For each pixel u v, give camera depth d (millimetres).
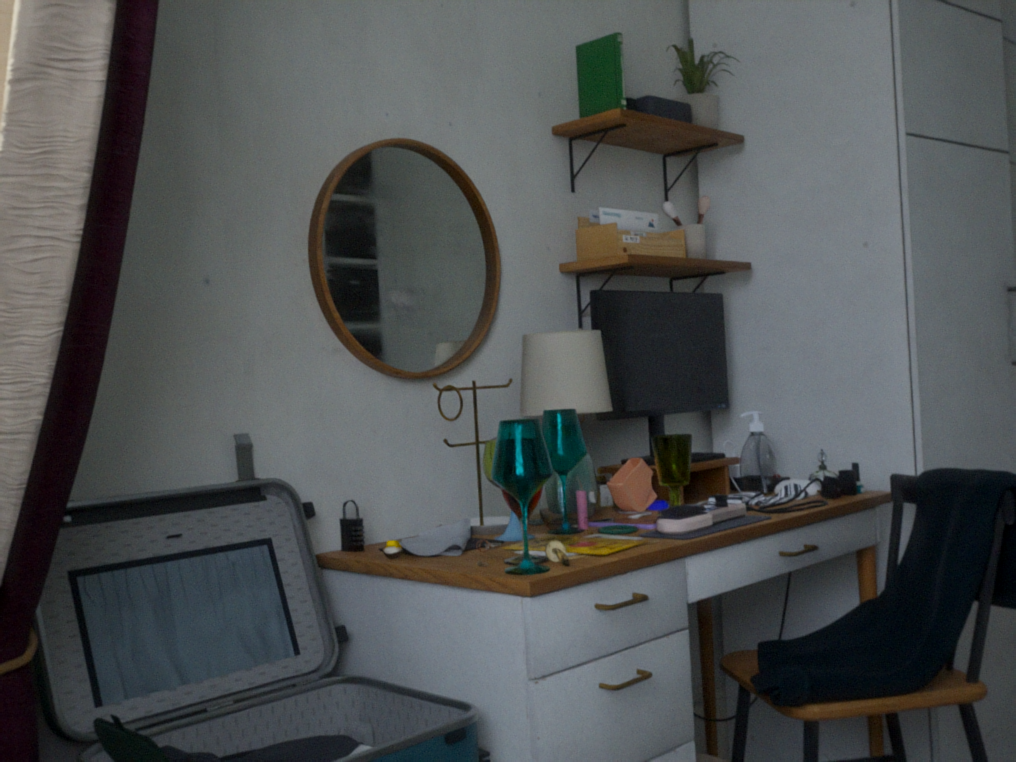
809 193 2678
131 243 1786
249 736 1692
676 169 2879
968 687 1966
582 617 1706
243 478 1888
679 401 2585
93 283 1140
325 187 2046
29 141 1006
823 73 2640
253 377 1939
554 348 2221
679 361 2591
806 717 1909
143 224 1802
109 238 1137
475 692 1713
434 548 1929
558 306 2525
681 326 2602
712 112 2717
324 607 1862
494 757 1688
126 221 1149
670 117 2601
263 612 1804
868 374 2588
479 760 1633
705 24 2870
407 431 2187
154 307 1810
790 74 2702
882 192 2547
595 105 2539
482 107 2375
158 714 1655
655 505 2344
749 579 2046
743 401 2831
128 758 1418
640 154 2771
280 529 1888
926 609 2047
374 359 2092
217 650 1725
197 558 1763
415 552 1887
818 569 2698
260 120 1971
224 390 1897
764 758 2826
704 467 2474
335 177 2047
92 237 1116
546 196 2511
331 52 2090
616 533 2019
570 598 1687
